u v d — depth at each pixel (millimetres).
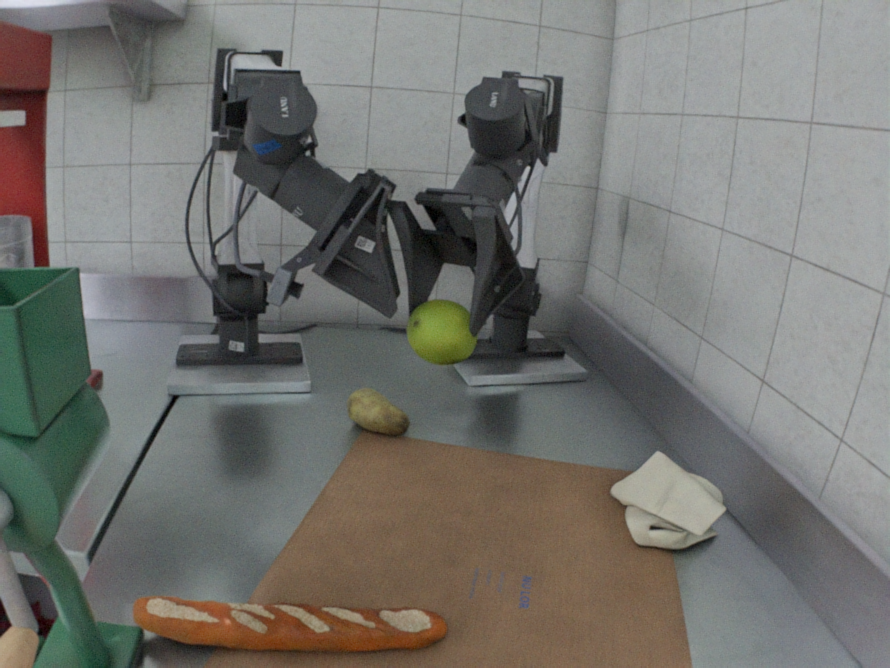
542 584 522
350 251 543
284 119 476
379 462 705
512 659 432
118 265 1080
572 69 1071
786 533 540
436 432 797
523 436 805
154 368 898
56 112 959
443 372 993
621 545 582
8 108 657
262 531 565
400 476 680
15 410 254
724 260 733
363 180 533
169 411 802
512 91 557
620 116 1045
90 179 1016
